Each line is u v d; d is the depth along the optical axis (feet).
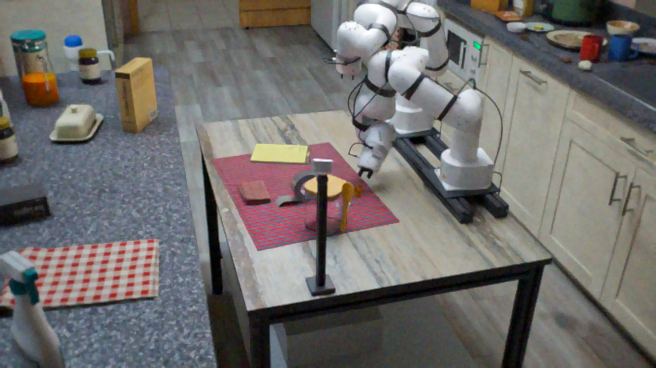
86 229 4.849
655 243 7.295
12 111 6.784
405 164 6.953
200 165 12.208
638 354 8.002
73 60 11.860
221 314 8.508
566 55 8.843
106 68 12.732
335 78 16.567
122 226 4.894
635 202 7.499
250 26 20.418
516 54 9.617
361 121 6.382
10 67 12.255
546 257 5.486
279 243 5.579
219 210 6.053
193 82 16.115
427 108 5.675
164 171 5.679
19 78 7.312
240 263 5.328
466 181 6.139
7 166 5.706
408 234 5.756
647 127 7.019
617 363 7.859
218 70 16.936
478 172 6.108
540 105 9.202
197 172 11.960
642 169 7.336
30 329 3.387
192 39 19.324
